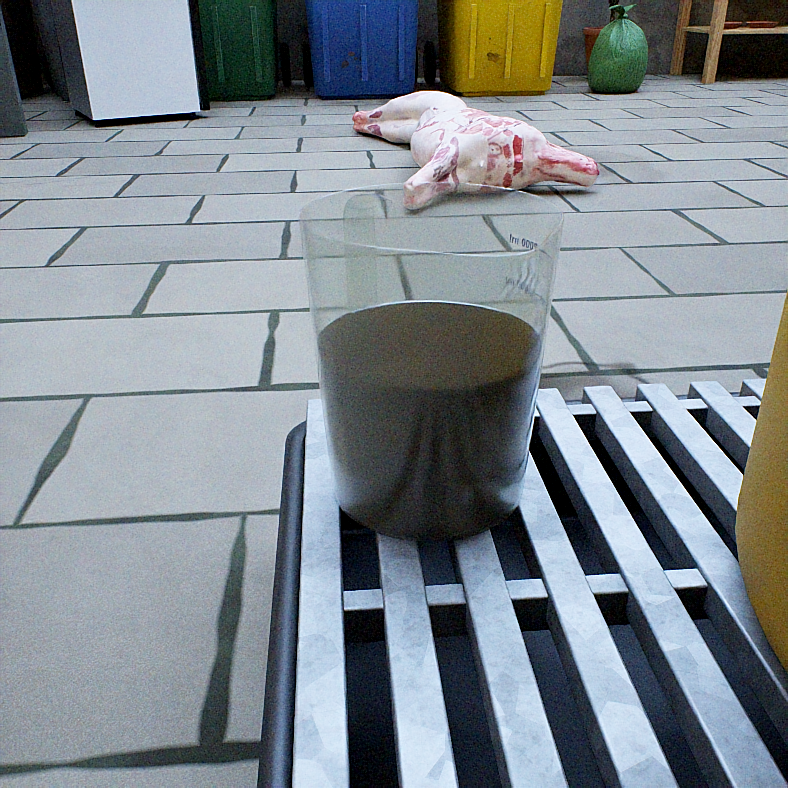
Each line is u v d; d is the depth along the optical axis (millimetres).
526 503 496
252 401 930
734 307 1189
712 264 1373
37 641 590
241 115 3028
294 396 941
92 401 933
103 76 2719
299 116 2993
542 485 514
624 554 451
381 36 3292
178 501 750
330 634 397
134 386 968
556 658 555
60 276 1342
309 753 335
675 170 2071
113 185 1962
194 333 1115
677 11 4174
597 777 472
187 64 2842
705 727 346
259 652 578
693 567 451
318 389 957
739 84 3840
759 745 337
